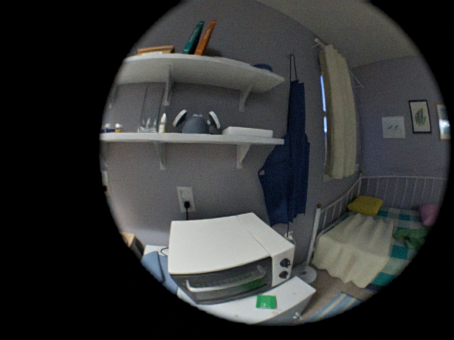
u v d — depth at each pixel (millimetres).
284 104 712
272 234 347
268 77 441
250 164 601
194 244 236
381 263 347
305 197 789
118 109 207
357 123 1419
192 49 307
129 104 247
